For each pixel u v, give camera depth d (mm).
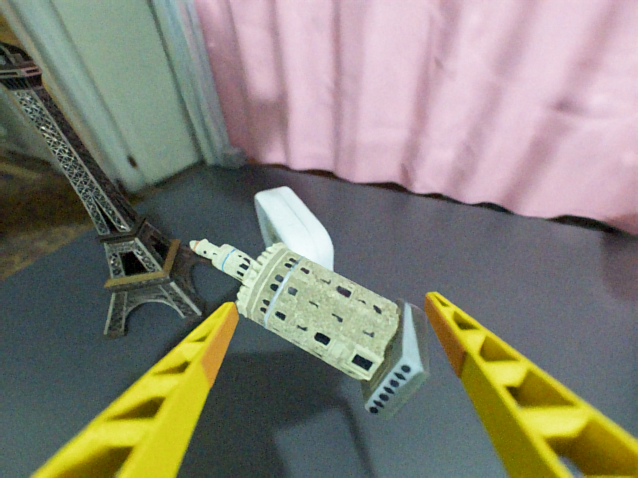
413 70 372
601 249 337
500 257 328
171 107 2045
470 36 310
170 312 270
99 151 1830
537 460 57
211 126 503
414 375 100
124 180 1911
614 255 327
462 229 374
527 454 60
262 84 468
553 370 219
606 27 265
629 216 356
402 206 425
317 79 433
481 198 428
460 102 361
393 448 180
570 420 63
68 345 242
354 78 389
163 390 84
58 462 61
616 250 335
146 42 1757
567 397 67
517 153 374
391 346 113
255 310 123
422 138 405
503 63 316
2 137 2393
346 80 400
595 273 304
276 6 375
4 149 2542
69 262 331
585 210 390
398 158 464
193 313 258
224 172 537
